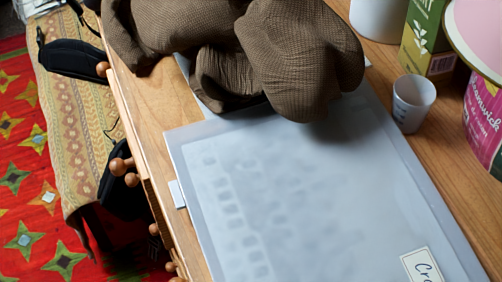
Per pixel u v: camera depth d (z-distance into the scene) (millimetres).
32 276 1548
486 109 523
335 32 559
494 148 526
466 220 522
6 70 2105
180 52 668
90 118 1437
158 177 566
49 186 1752
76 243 1620
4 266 1567
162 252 1601
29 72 2089
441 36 558
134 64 646
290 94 533
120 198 1265
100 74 812
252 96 571
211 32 578
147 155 584
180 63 662
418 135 590
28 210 1694
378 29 665
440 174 558
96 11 739
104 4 661
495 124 513
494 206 530
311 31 543
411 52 620
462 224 520
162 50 594
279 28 545
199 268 502
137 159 612
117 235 1503
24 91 2025
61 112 1434
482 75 345
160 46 592
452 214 527
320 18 566
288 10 555
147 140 596
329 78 534
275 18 548
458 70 651
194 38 573
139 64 647
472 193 541
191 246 516
